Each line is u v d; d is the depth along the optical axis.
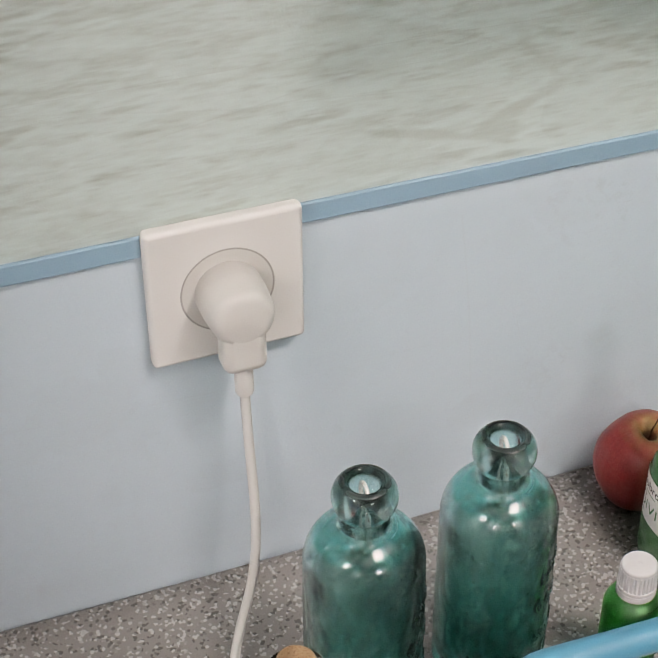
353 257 0.797
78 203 0.709
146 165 0.713
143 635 0.838
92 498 0.813
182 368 0.790
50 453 0.783
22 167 0.685
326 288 0.801
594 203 0.850
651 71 0.814
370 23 0.723
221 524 0.865
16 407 0.758
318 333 0.816
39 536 0.811
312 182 0.760
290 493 0.874
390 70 0.742
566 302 0.884
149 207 0.727
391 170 0.777
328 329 0.818
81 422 0.781
